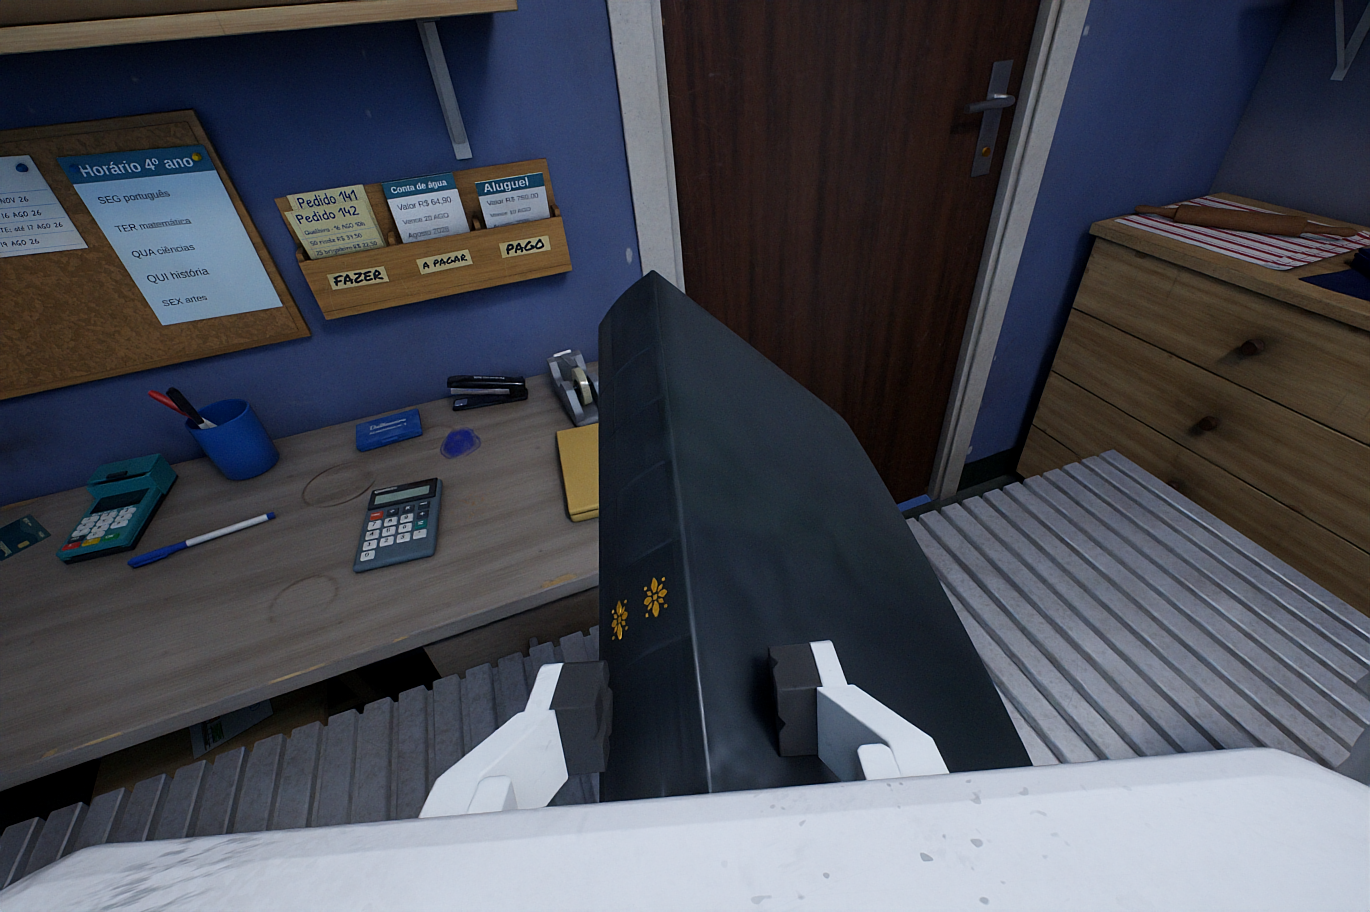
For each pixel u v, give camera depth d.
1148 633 0.601
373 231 0.840
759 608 0.155
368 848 0.086
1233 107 1.395
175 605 0.716
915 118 1.135
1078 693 0.557
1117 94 1.249
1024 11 1.097
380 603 0.700
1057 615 0.623
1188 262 1.212
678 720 0.126
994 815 0.083
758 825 0.084
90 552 0.781
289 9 0.569
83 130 0.700
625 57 0.870
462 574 0.728
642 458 0.178
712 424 0.196
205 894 0.081
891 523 0.246
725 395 0.215
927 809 0.085
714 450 0.188
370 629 0.673
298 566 0.753
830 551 0.196
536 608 0.729
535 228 0.921
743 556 0.164
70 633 0.692
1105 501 0.752
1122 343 1.398
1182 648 0.587
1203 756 0.090
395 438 0.935
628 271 1.066
